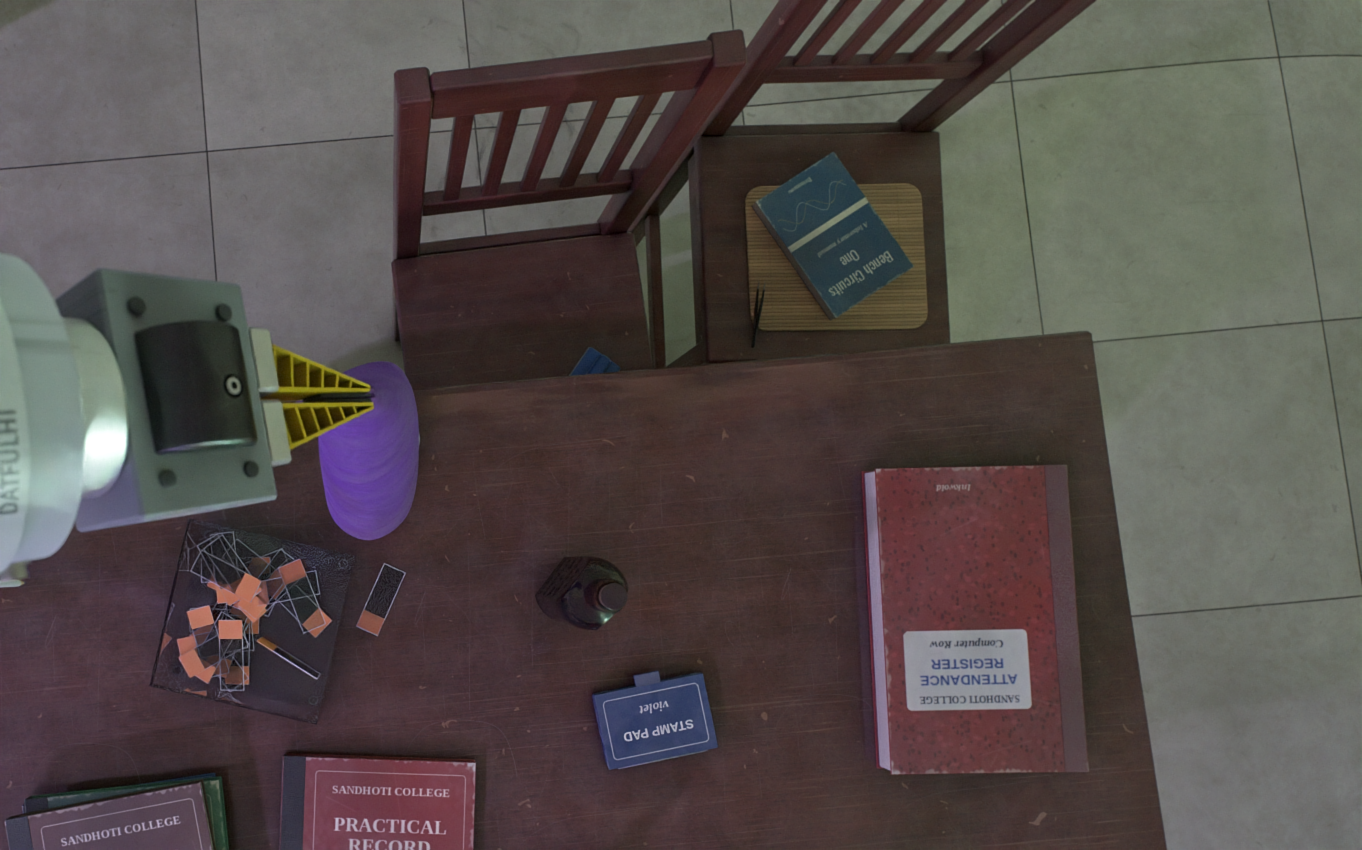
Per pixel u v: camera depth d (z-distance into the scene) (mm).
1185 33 1612
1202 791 1525
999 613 776
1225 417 1567
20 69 1599
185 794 748
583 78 758
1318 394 1571
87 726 790
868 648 797
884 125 1168
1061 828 788
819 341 1126
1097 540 805
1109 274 1583
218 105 1596
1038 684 772
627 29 1609
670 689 779
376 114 1597
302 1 1610
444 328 1125
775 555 803
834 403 812
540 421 809
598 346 1124
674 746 776
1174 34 1612
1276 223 1590
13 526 192
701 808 788
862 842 786
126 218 1582
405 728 791
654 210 1393
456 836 772
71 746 789
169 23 1606
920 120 1130
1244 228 1590
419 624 797
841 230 1118
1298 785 1527
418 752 790
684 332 1573
